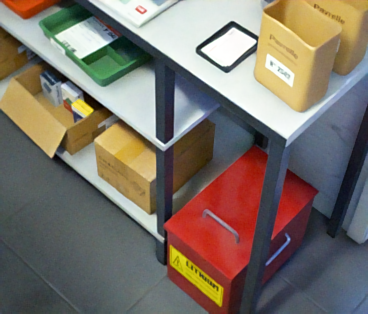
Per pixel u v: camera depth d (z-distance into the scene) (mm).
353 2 1303
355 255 2103
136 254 2045
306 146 2049
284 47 1195
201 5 1425
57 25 1814
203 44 1345
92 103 2188
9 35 2144
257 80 1297
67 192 2159
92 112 2021
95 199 2151
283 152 1319
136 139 1917
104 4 1403
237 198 1864
